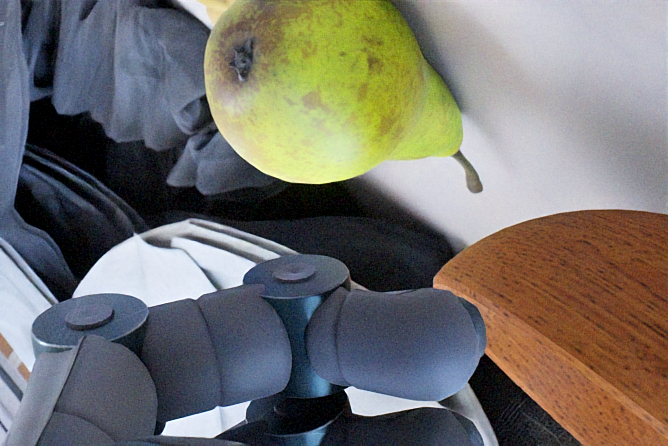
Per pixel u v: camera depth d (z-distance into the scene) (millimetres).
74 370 132
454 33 283
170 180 603
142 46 585
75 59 625
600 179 290
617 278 205
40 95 675
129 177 678
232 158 575
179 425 645
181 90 568
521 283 215
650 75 215
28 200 694
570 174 306
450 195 454
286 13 277
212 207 655
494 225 437
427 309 139
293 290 148
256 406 154
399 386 139
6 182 633
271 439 147
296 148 276
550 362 286
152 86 602
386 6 289
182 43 569
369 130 275
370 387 142
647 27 199
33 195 686
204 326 145
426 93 298
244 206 663
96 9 615
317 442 145
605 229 221
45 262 662
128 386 133
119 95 614
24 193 693
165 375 142
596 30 217
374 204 640
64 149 754
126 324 144
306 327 146
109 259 610
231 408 614
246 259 552
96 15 614
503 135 325
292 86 270
